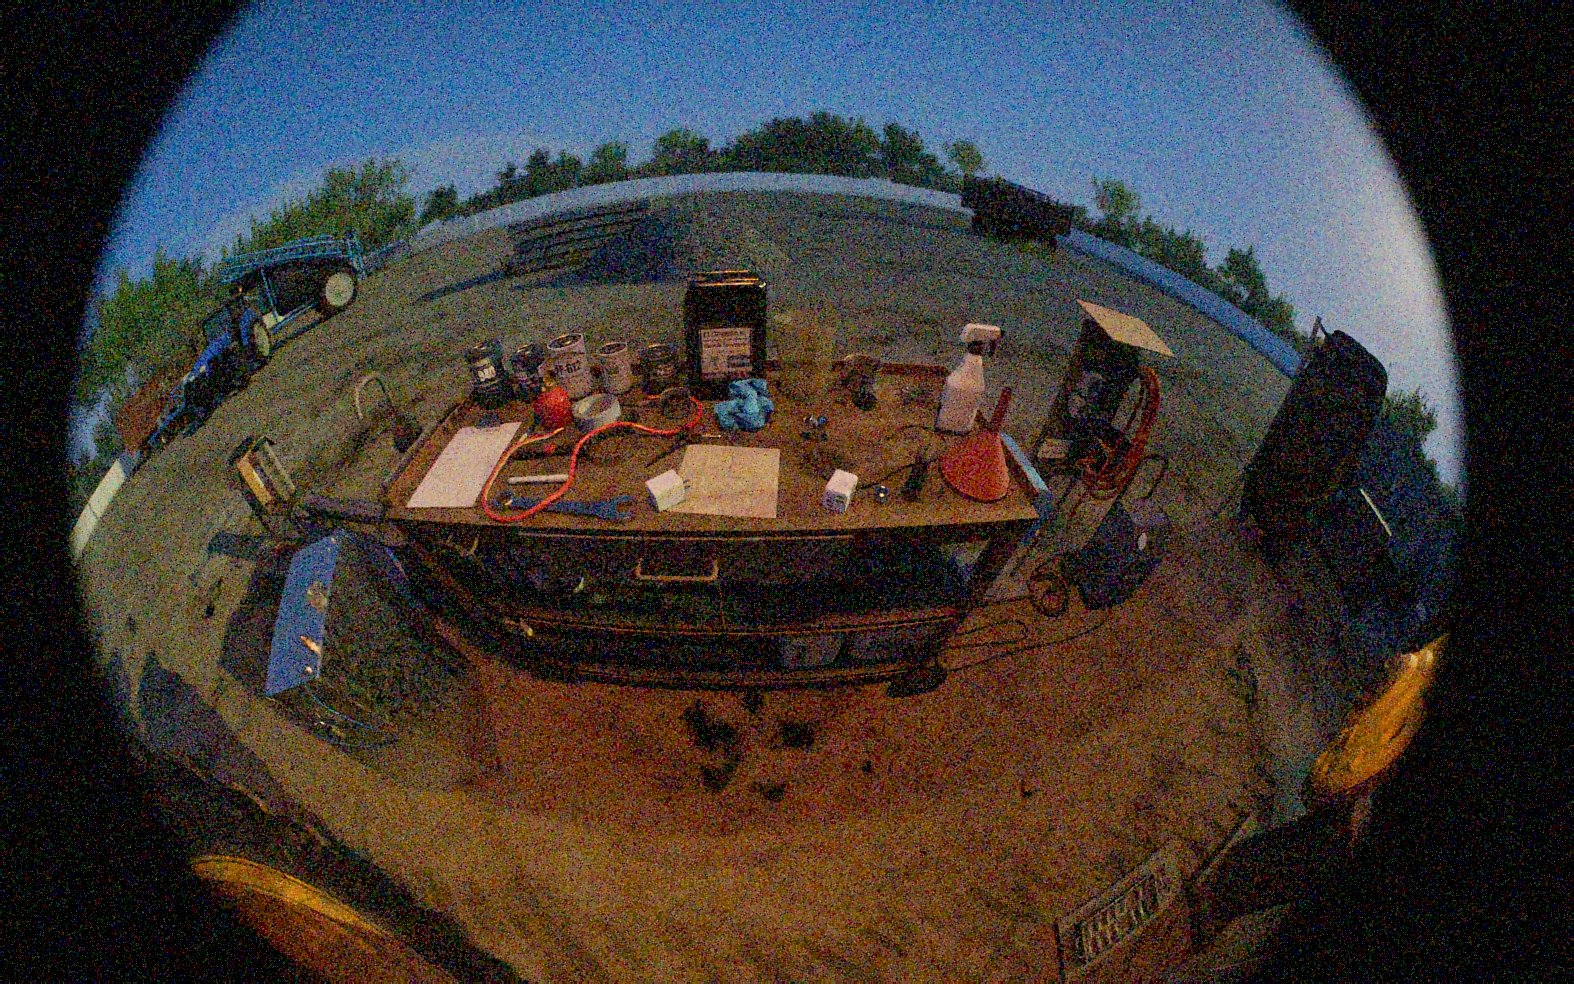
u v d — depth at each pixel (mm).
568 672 1116
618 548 676
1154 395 882
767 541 669
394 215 22164
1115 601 1377
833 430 873
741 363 899
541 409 830
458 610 1164
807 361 885
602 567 715
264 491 983
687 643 1167
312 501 1119
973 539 715
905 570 1017
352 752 477
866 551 1093
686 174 34787
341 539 625
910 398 967
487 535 673
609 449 814
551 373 1046
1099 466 2078
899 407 955
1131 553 1140
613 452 806
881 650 1140
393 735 545
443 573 779
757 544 674
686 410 899
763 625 921
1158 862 442
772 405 861
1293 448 960
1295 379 950
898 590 993
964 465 714
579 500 698
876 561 987
